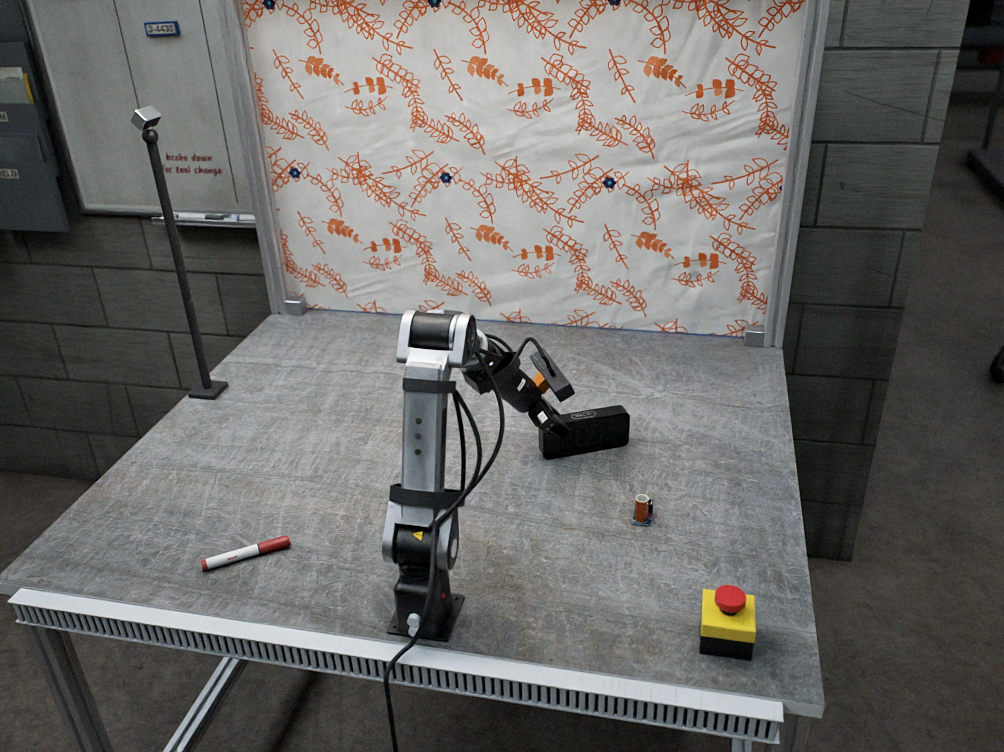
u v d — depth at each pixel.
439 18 1.759
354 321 2.098
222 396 1.805
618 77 1.738
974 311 3.971
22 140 2.387
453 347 1.143
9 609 2.512
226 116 2.270
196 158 2.347
